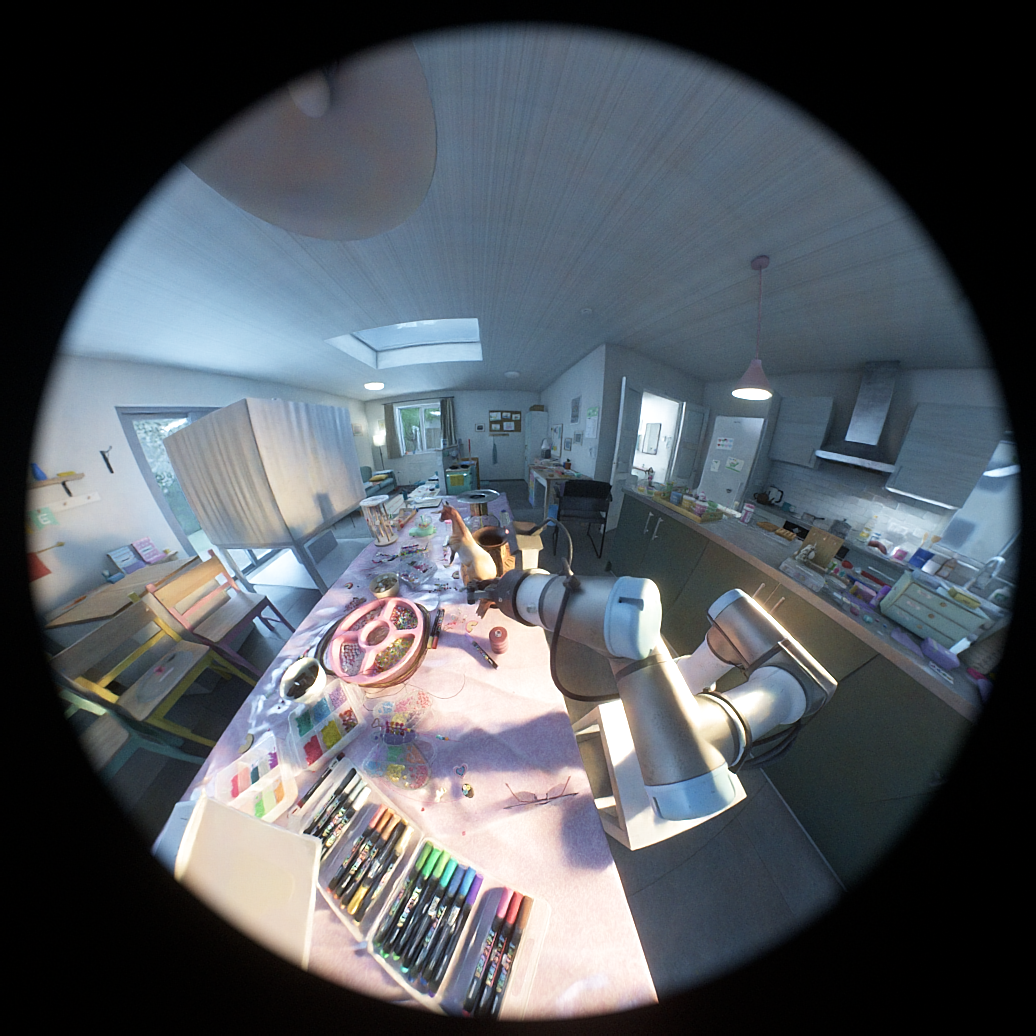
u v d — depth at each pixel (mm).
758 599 488
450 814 125
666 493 1241
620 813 149
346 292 646
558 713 293
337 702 232
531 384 3747
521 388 4110
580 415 2565
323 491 1104
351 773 134
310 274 399
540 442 4242
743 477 1412
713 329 909
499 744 238
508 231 478
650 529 1195
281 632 820
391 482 4022
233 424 440
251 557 1276
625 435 2021
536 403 4535
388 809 107
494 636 407
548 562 1963
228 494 564
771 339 672
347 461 1377
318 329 875
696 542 834
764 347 794
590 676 902
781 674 81
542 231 476
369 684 294
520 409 4543
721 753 52
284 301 464
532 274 801
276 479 691
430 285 821
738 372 1365
